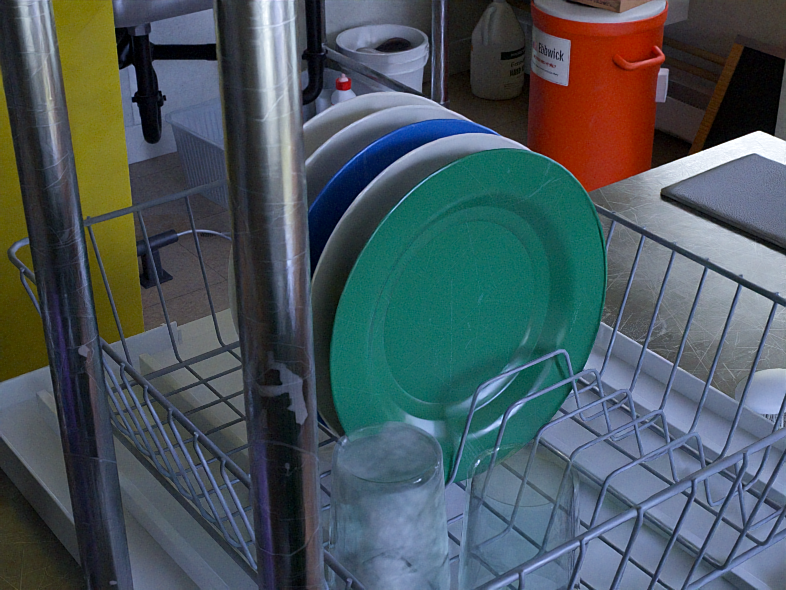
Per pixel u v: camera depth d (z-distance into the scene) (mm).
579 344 949
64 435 659
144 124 3109
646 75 3157
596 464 967
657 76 3210
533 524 910
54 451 998
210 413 1004
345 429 841
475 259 885
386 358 866
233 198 428
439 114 924
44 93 570
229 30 398
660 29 3142
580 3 3187
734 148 1483
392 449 874
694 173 1429
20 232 1466
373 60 3618
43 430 1023
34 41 559
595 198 1379
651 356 1060
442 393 906
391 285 846
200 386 1071
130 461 985
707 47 3523
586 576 863
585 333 948
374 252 812
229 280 900
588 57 3097
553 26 3103
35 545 924
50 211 596
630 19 3058
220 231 3252
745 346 1134
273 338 448
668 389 966
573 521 912
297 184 427
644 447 984
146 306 2947
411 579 830
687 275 1239
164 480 927
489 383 892
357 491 904
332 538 864
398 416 877
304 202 434
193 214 3332
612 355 1097
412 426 887
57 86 574
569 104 3168
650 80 3177
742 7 3390
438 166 860
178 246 3187
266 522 489
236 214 430
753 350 1128
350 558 871
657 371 1060
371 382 848
